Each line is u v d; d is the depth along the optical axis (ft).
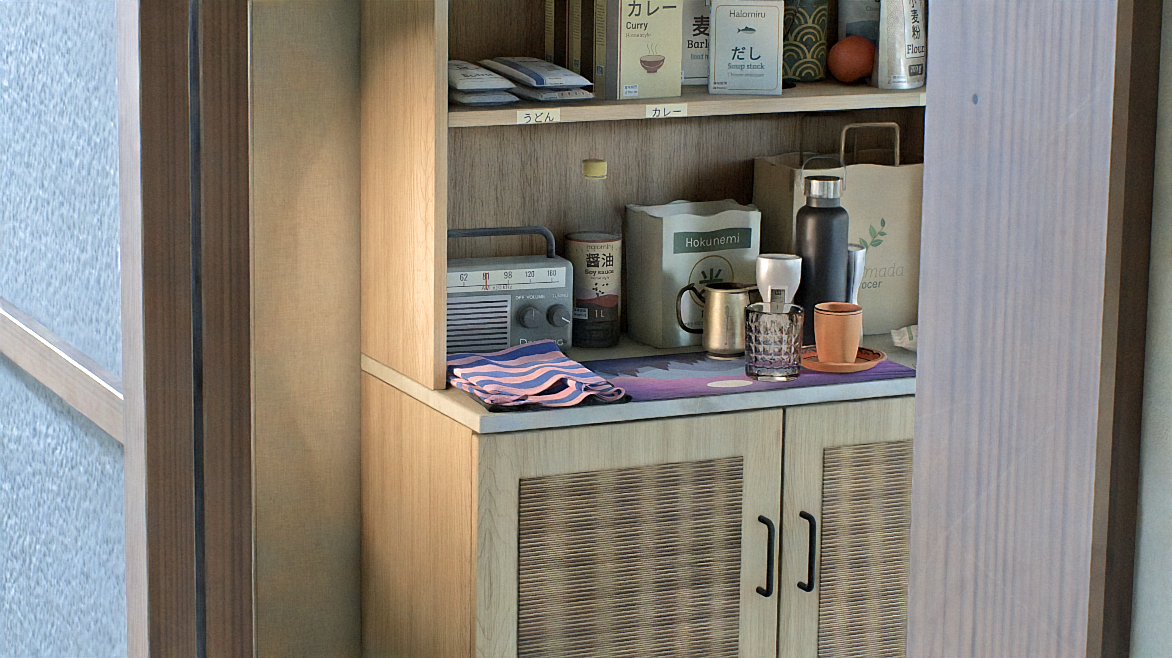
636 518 12.981
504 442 12.652
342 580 13.980
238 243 5.667
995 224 2.822
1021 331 2.795
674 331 13.958
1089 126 2.671
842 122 14.637
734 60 13.559
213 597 5.778
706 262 13.963
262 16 13.306
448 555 12.980
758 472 13.213
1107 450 2.694
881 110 14.719
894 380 13.391
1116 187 2.648
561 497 12.805
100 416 5.942
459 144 13.790
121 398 5.796
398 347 13.347
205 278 5.651
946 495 2.937
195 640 5.779
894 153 14.707
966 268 2.874
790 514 13.324
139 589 5.765
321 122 13.517
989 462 2.862
